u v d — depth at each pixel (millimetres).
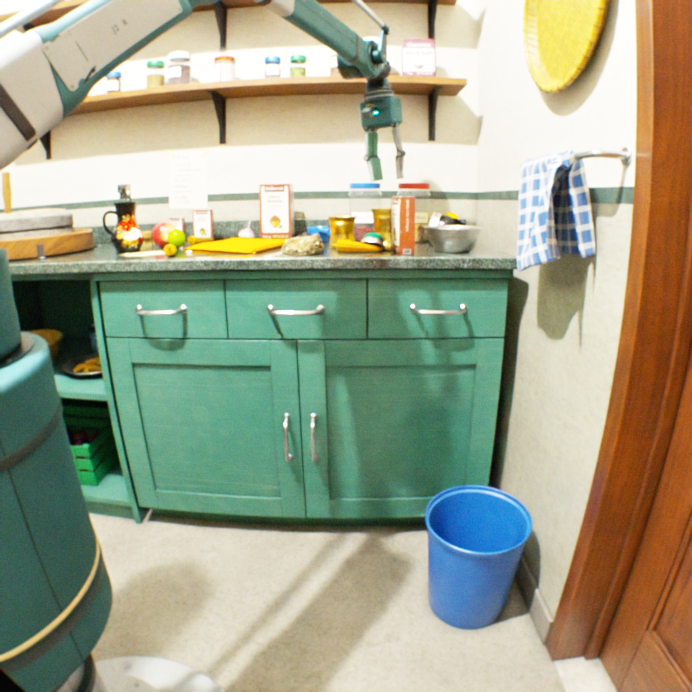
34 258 1172
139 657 778
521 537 967
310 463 1218
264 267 1071
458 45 1484
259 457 1222
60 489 386
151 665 763
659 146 585
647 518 719
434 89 1416
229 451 1218
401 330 1136
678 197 601
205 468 1231
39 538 344
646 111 588
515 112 1164
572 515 828
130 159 1559
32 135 399
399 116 1231
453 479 1243
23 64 372
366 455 1222
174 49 1474
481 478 1235
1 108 363
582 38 753
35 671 323
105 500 1265
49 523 360
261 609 997
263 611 991
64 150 1544
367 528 1325
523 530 962
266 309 1121
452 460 1228
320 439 1201
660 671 611
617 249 707
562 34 832
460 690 772
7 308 384
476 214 1610
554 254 777
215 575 1102
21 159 1545
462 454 1225
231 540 1249
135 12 485
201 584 1063
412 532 1302
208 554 1181
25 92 381
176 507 1255
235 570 1127
